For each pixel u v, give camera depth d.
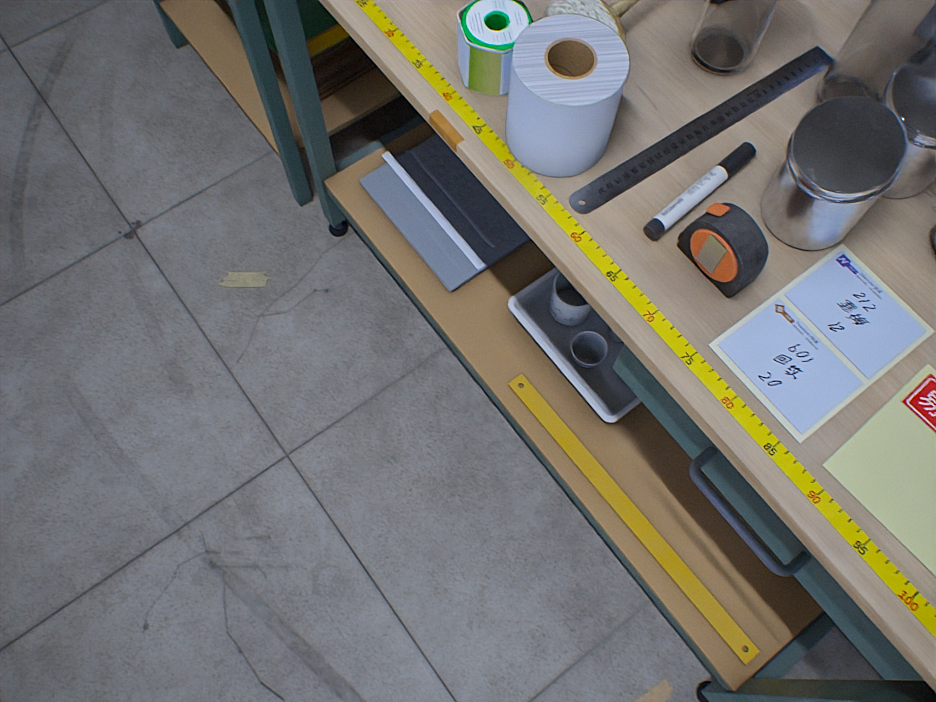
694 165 0.746
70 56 1.791
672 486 1.239
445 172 1.435
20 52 1.793
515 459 1.456
